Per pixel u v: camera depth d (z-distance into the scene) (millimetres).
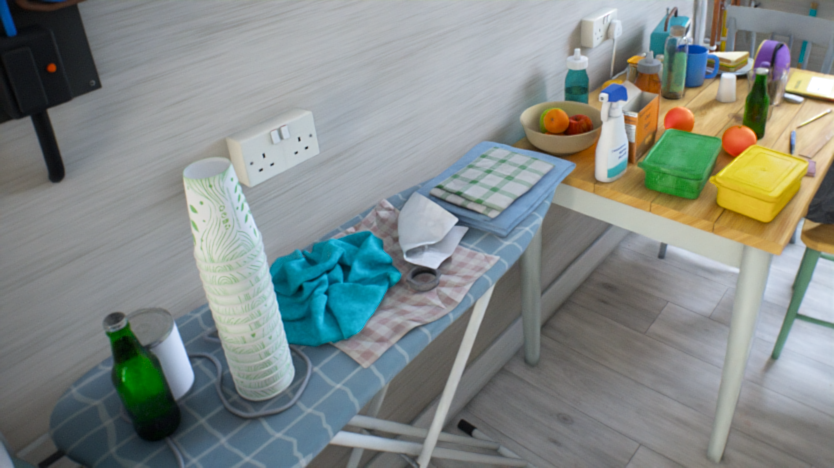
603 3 1933
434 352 1672
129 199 936
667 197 1406
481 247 1105
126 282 962
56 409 833
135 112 913
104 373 888
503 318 1921
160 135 951
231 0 988
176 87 953
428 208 1139
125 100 897
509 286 1903
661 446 1666
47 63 742
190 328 968
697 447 1651
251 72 1046
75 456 768
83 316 918
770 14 2201
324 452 1422
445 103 1457
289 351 913
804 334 1978
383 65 1274
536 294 1839
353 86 1226
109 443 778
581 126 1582
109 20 853
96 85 849
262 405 827
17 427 878
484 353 1860
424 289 1006
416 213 1140
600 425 1746
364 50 1225
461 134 1533
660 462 1622
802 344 1941
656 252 2420
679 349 1974
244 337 787
